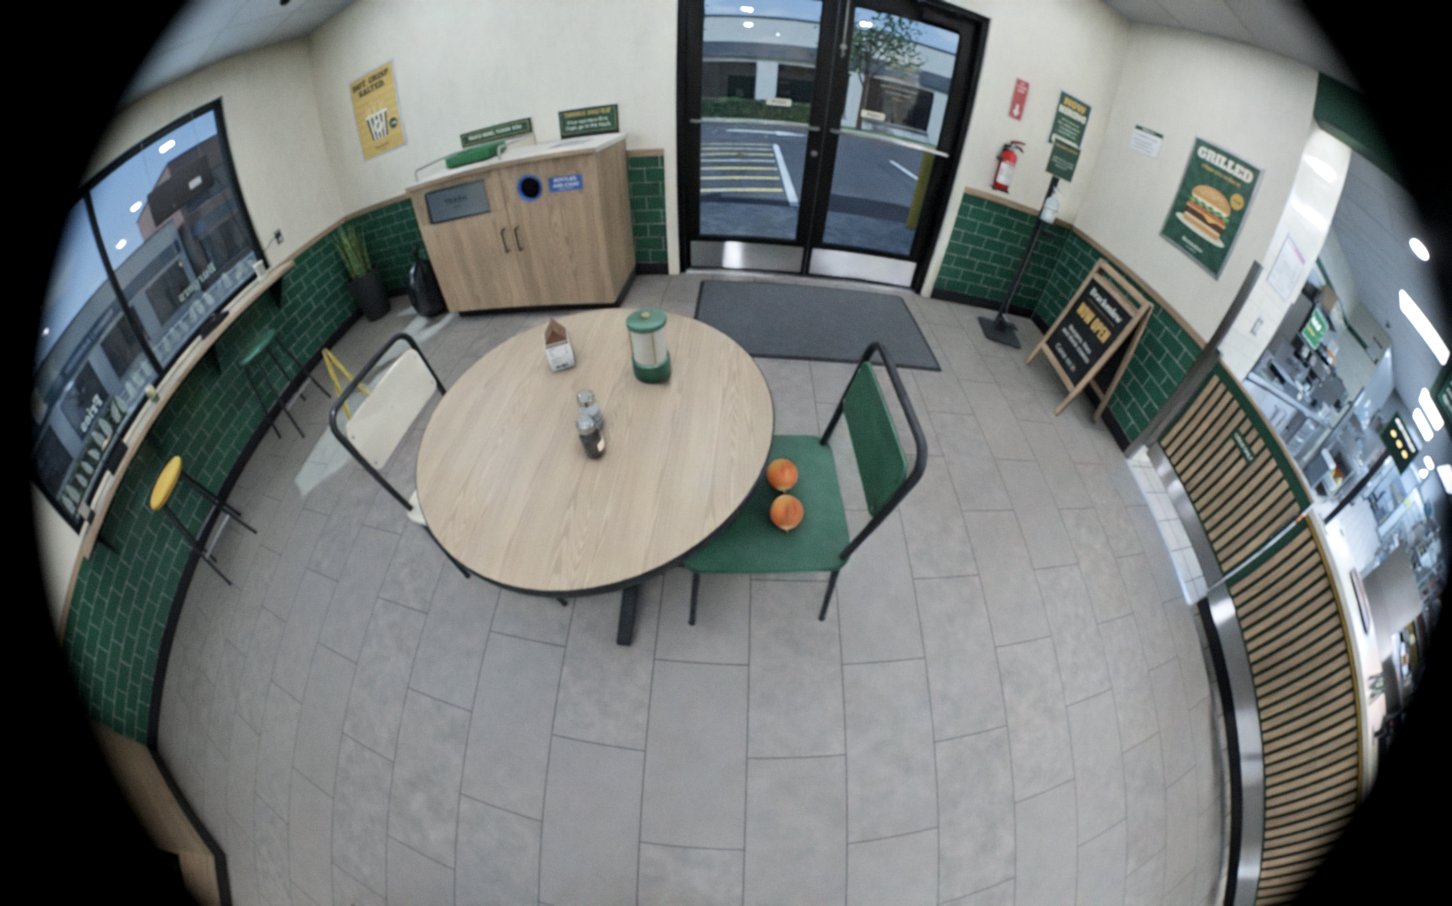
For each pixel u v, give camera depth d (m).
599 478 0.694
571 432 0.760
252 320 1.317
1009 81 1.480
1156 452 1.606
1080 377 1.849
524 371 0.877
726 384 0.870
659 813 0.832
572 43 1.461
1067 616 1.234
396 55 1.160
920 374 2.156
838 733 1.018
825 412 1.905
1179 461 1.422
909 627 1.248
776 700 1.088
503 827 0.712
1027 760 0.888
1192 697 0.857
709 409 0.818
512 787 0.810
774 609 1.287
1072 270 2.238
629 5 1.316
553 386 0.845
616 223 2.132
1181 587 1.248
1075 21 0.971
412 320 2.403
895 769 0.931
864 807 0.855
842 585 1.351
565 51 1.495
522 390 0.833
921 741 0.986
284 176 1.191
